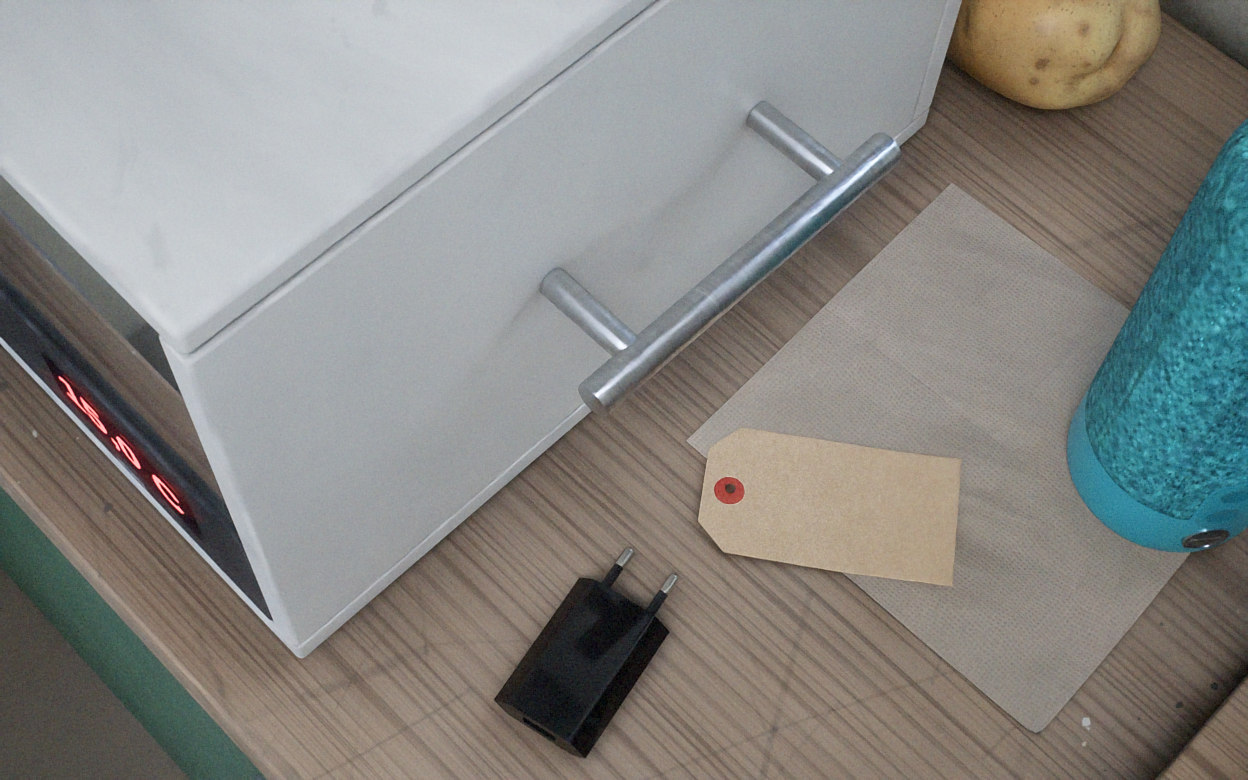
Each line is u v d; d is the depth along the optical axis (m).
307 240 0.407
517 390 0.562
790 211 0.530
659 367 0.509
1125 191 0.689
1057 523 0.619
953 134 0.700
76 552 0.607
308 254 0.410
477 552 0.610
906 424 0.637
